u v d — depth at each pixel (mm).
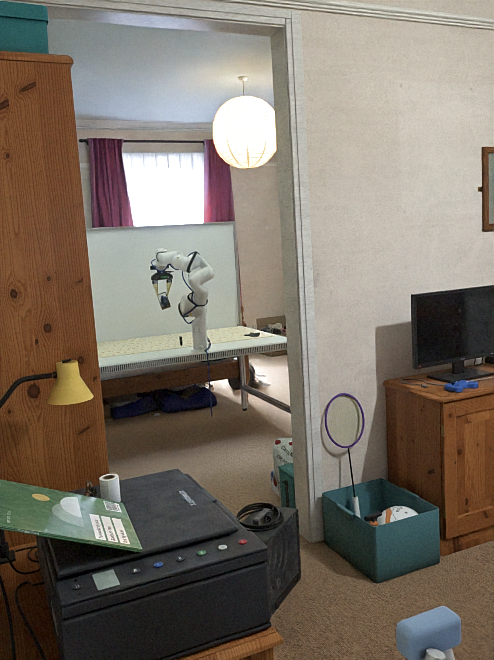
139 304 4737
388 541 2447
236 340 4303
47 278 1450
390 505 2855
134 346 4321
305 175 2609
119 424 4950
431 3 2802
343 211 2722
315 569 2586
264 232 7704
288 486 2999
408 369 2954
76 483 1525
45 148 1420
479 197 3028
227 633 1038
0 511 1006
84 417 1517
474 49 2926
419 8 2779
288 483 2995
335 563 2624
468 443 2609
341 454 2845
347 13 2622
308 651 2073
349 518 2553
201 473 3765
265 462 3885
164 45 4337
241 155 5182
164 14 2321
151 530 1117
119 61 4636
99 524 1084
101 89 5396
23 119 1395
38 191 1423
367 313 2827
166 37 4176
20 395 1451
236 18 2424
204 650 1028
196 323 3936
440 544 2633
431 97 2853
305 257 2648
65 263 1463
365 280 2804
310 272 2665
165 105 6146
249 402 5382
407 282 2901
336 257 2730
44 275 1446
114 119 6644
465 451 2606
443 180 2928
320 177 2658
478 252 3060
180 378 5081
